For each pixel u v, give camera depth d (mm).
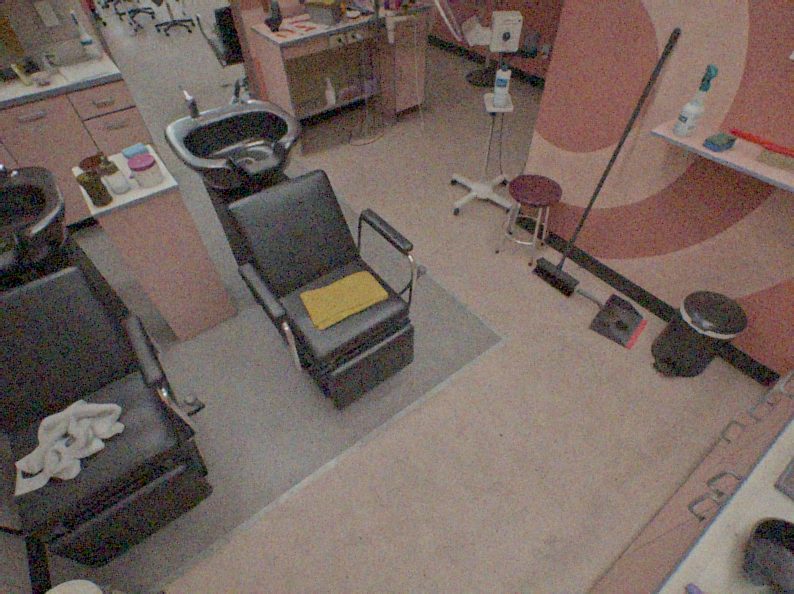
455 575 1547
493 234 2818
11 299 1401
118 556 1510
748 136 1537
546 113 2309
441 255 2694
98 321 1524
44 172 1716
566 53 2065
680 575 779
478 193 2969
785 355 1897
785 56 1452
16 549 1500
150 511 1456
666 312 2277
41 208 1730
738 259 1870
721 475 1005
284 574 1563
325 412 1990
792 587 756
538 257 2660
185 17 6295
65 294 1466
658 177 1985
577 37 1987
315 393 2058
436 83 4475
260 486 1773
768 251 1763
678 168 1896
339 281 1857
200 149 1991
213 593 1529
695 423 1910
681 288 2148
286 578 1554
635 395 2010
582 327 2286
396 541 1626
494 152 3515
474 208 3013
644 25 1746
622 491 1726
